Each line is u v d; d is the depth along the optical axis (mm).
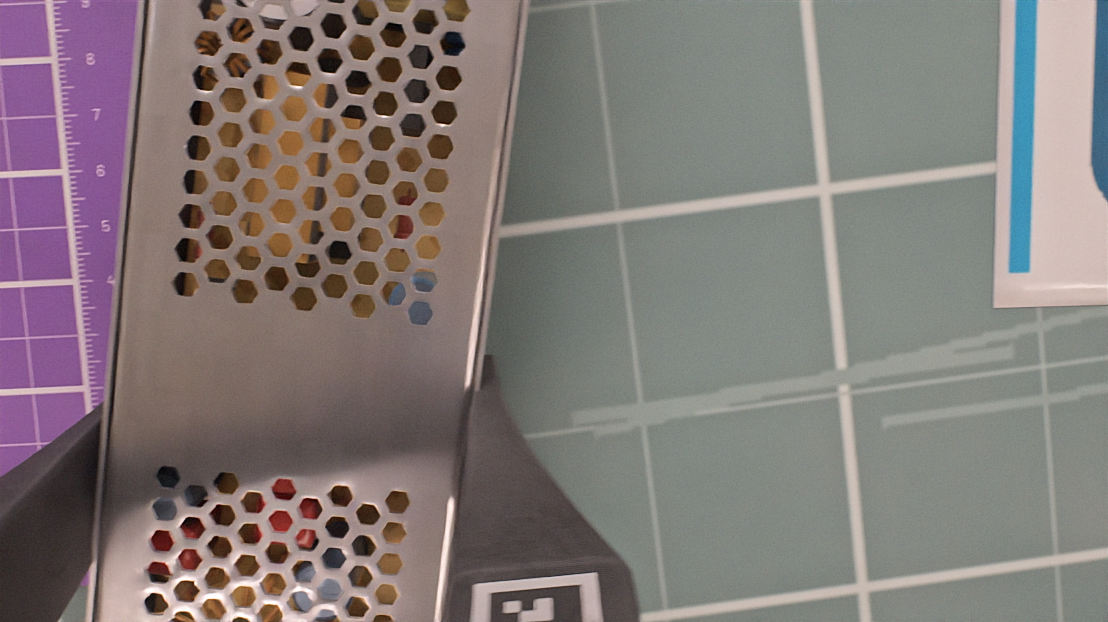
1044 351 223
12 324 212
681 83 214
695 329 220
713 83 214
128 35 206
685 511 225
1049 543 228
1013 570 229
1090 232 220
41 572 159
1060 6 214
